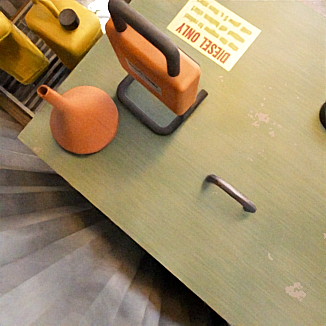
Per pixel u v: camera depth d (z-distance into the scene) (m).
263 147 0.397
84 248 0.406
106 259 0.450
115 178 0.412
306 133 0.393
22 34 0.751
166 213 0.397
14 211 0.376
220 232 0.386
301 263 0.370
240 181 0.393
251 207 0.338
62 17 0.558
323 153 0.387
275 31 0.419
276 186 0.387
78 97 0.367
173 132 0.413
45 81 0.838
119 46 0.294
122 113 0.425
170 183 0.403
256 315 0.367
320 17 0.415
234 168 0.396
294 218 0.379
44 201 0.469
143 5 0.447
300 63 0.408
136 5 0.448
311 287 0.365
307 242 0.373
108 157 0.417
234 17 0.428
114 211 0.405
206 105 0.414
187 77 0.267
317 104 0.397
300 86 0.404
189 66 0.267
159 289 0.490
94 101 0.383
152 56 0.273
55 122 0.381
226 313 0.371
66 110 0.342
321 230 0.373
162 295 0.491
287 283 0.368
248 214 0.386
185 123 0.413
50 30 0.590
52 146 0.429
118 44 0.290
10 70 0.735
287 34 0.416
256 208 0.348
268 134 0.398
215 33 0.427
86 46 0.613
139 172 0.409
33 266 0.292
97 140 0.395
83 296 0.309
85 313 0.275
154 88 0.329
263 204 0.386
